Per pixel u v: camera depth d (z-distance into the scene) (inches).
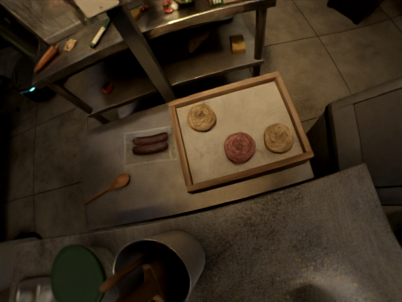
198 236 14.50
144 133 30.82
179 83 36.01
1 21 47.29
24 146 65.78
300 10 61.03
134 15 23.83
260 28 27.33
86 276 11.99
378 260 11.72
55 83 27.89
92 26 25.78
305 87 53.18
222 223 14.48
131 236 15.28
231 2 22.24
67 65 24.36
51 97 69.48
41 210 57.06
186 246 11.31
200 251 13.00
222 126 26.52
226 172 24.87
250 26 61.99
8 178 63.31
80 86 67.59
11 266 42.93
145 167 29.33
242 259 13.53
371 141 19.75
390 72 49.81
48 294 14.68
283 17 61.16
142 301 7.58
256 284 12.83
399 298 11.06
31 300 14.82
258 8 22.99
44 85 26.00
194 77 35.71
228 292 12.98
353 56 53.18
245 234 13.99
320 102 51.30
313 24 58.59
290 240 13.30
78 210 54.76
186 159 25.33
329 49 55.14
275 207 14.14
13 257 43.87
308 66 54.74
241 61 35.07
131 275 11.14
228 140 24.38
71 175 58.29
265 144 24.22
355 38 54.71
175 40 39.00
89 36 25.19
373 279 11.48
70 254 12.60
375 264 11.69
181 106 28.05
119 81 38.54
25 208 58.43
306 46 56.68
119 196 28.82
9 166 64.75
